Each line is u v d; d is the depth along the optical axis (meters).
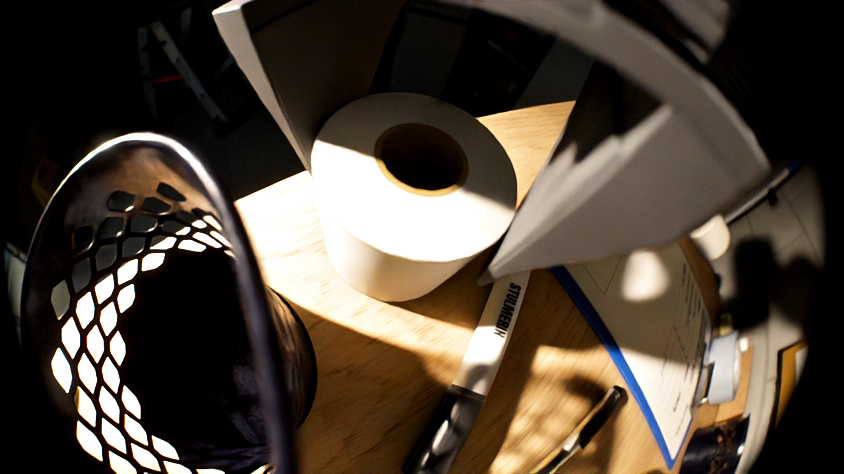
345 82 0.079
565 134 0.062
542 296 0.137
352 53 0.073
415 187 0.117
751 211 0.333
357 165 0.073
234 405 0.074
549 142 0.207
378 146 0.078
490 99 1.555
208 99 0.937
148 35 0.485
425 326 0.117
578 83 0.942
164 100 1.147
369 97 0.088
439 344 0.114
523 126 0.206
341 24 0.062
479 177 0.082
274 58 0.051
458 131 0.090
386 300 0.116
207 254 0.077
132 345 0.051
